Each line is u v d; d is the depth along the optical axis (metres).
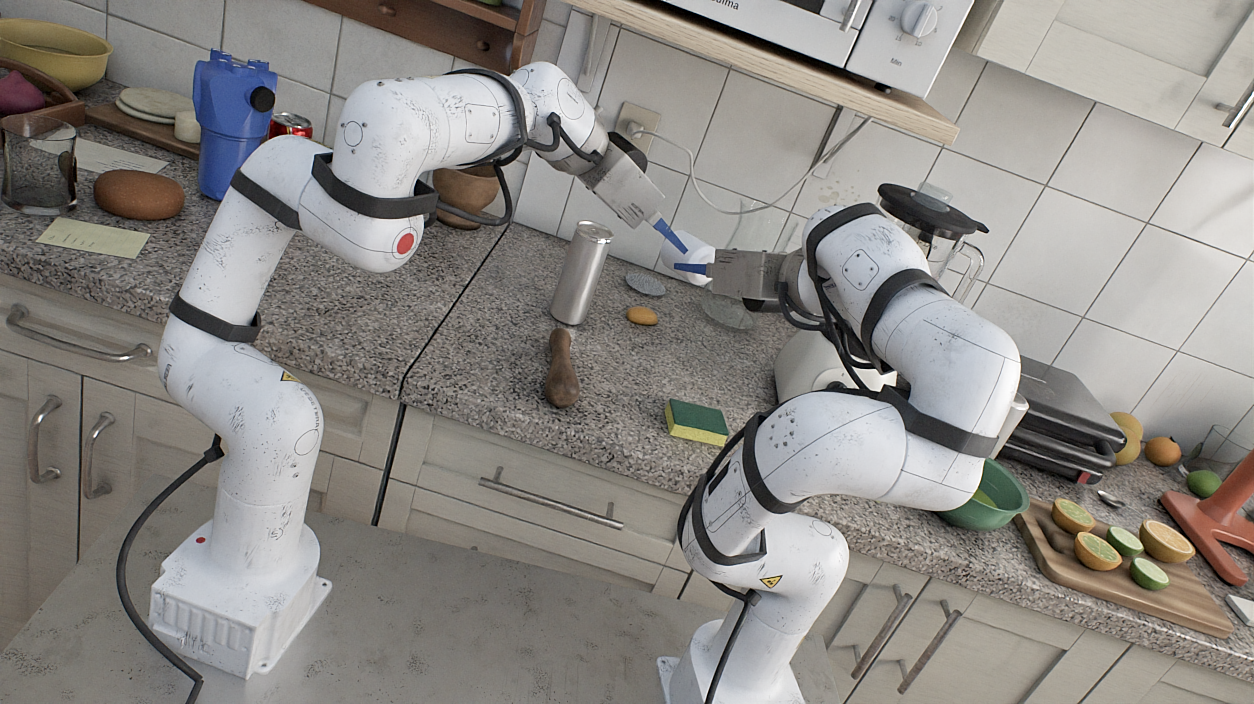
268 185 0.704
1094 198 1.443
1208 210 1.437
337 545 0.949
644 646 0.971
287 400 0.708
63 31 1.421
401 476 1.123
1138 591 1.112
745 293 0.913
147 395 1.099
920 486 0.635
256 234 0.731
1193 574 1.206
